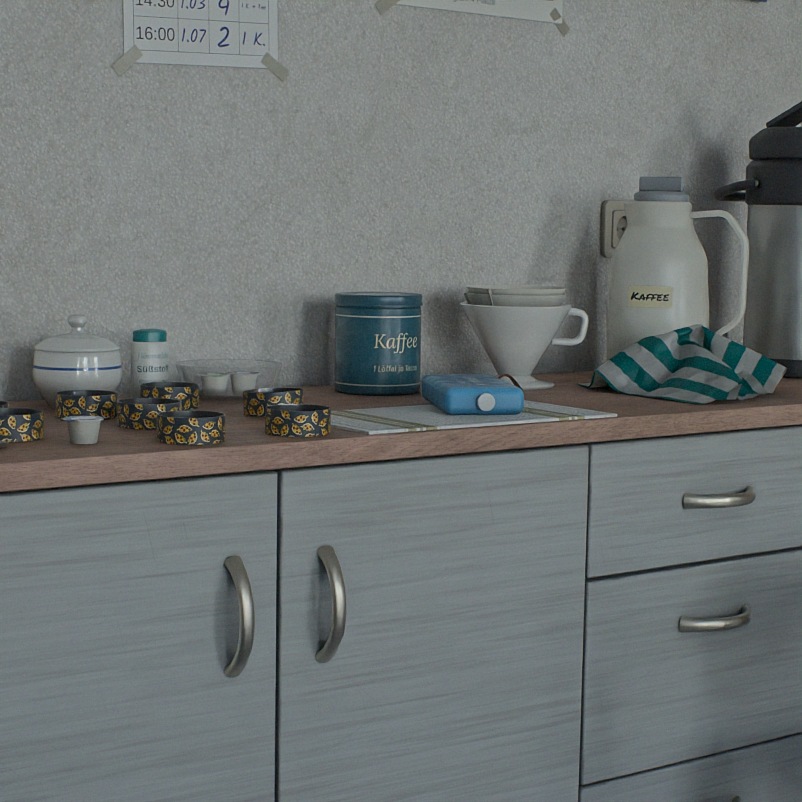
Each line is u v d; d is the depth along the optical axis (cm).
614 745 199.3
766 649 212.8
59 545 156.6
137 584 161.5
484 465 184.2
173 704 165.0
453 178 236.3
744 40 266.0
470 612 185.0
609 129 251.8
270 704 171.4
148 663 163.0
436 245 235.7
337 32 223.3
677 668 204.0
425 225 234.4
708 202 264.8
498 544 186.3
